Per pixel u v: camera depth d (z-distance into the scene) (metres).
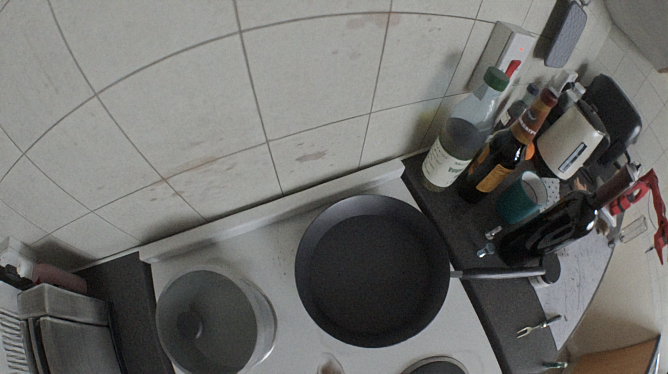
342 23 0.197
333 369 0.288
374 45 0.232
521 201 0.348
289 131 0.298
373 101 0.312
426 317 0.294
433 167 0.393
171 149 0.234
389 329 0.311
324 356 0.299
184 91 0.187
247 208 0.412
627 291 0.418
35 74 0.070
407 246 0.383
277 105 0.255
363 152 0.413
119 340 0.244
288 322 0.327
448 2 0.202
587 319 0.693
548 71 0.430
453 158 0.345
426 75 0.303
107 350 0.199
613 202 0.378
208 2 0.132
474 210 0.422
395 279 0.354
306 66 0.226
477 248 0.381
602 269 0.317
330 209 0.374
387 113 0.346
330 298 0.337
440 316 0.330
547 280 0.291
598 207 0.172
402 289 0.345
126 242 0.329
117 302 0.292
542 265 0.307
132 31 0.116
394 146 0.440
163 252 0.339
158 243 0.345
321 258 0.371
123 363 0.217
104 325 0.231
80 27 0.080
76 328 0.159
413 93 0.328
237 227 0.373
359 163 0.440
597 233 0.376
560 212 0.232
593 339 0.589
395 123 0.377
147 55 0.140
